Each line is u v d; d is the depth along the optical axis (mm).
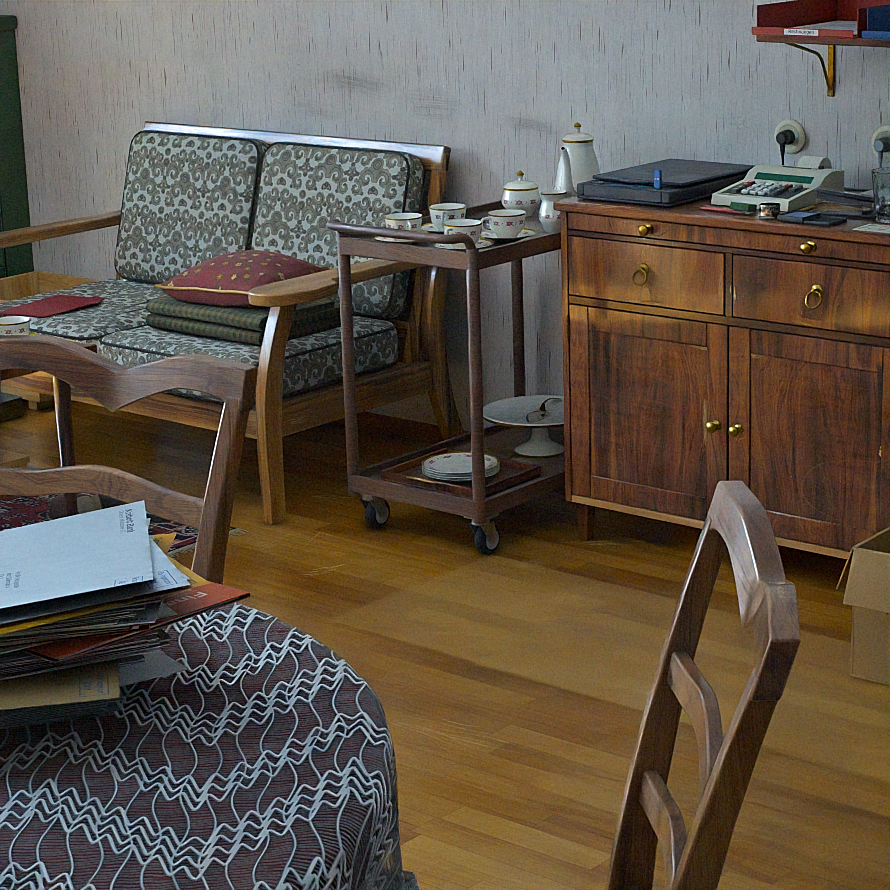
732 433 4762
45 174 6923
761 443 4758
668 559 5026
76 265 6923
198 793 1946
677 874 1736
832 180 4841
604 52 5387
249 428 5348
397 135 5900
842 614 4634
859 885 3434
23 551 2216
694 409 4856
